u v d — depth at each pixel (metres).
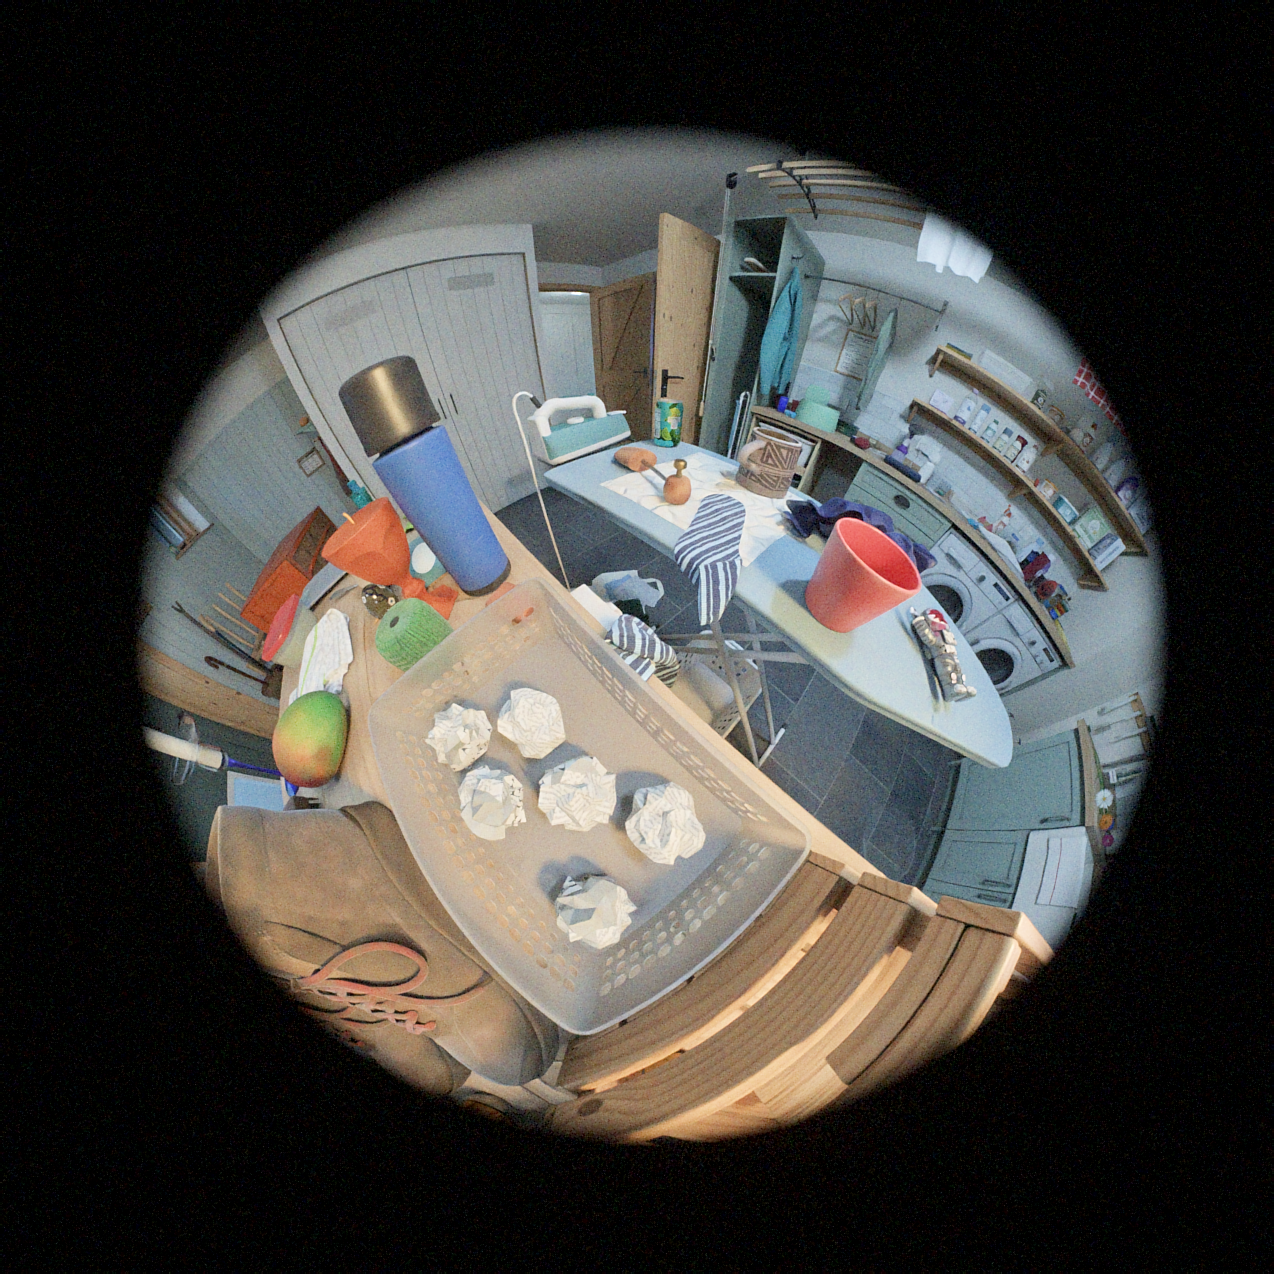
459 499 0.173
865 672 0.207
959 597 0.774
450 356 0.713
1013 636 0.542
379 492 0.990
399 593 0.272
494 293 0.516
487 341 0.784
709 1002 0.052
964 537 0.643
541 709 0.165
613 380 1.911
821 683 1.134
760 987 0.052
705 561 0.270
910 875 0.531
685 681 1.131
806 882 0.108
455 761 0.142
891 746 0.931
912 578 0.161
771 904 0.111
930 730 0.173
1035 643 0.411
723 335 0.814
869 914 0.052
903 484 0.754
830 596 0.202
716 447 1.614
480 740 0.159
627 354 1.572
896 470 0.743
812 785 0.873
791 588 0.261
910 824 0.688
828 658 0.215
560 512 1.848
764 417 1.075
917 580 0.153
